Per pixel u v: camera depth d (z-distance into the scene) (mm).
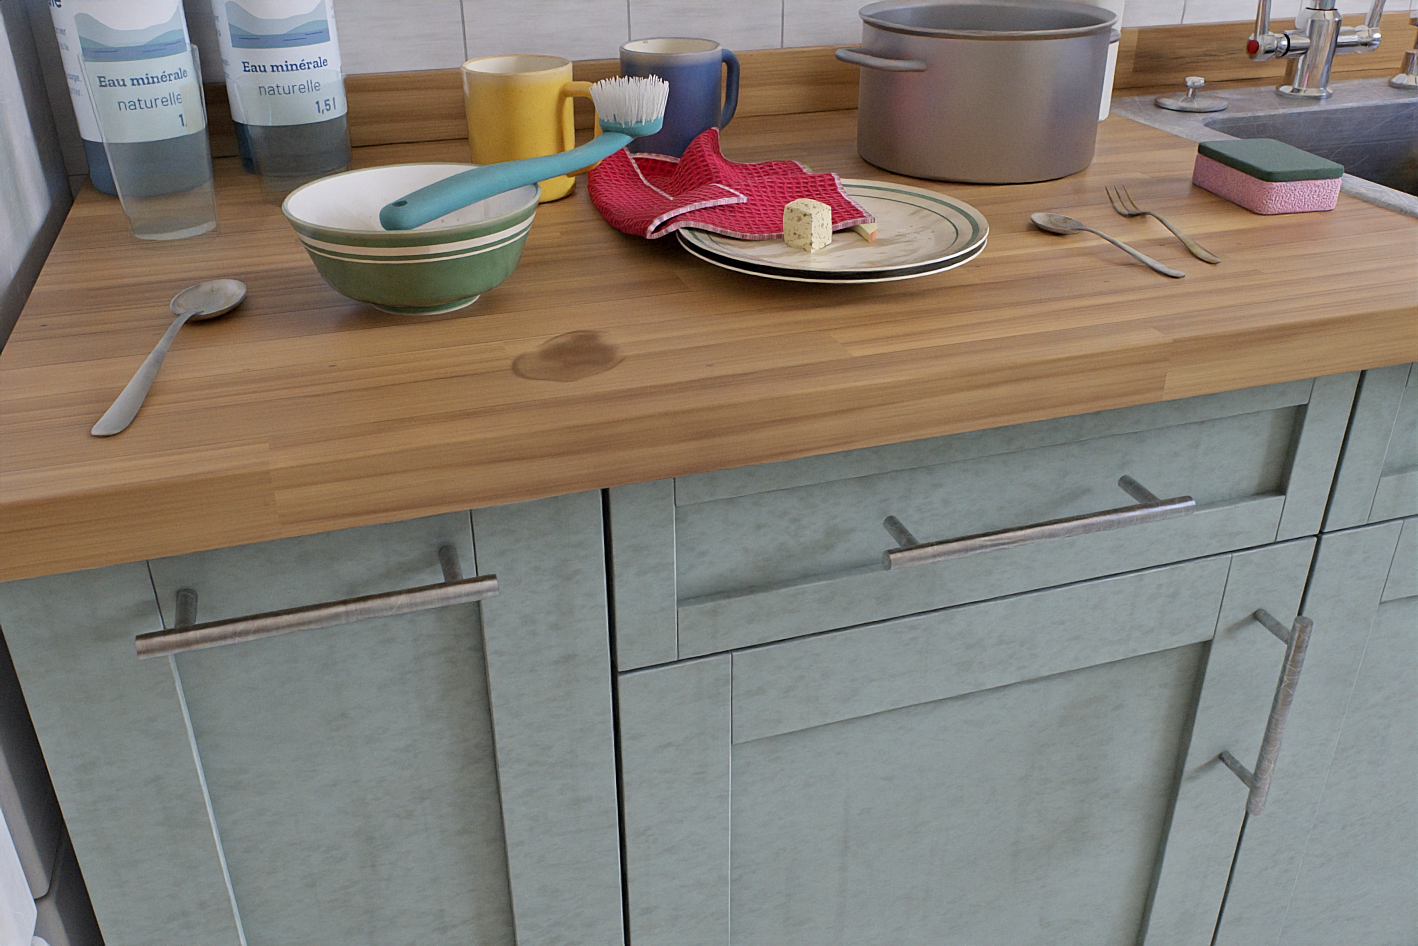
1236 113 1178
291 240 848
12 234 818
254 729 667
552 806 745
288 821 701
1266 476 819
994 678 814
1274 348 706
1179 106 1185
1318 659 909
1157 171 998
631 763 750
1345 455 822
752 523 708
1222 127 1176
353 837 720
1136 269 785
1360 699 960
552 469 598
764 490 691
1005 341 680
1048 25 1060
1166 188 953
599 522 667
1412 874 1098
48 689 612
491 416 599
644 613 703
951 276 775
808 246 775
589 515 663
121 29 887
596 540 671
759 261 739
